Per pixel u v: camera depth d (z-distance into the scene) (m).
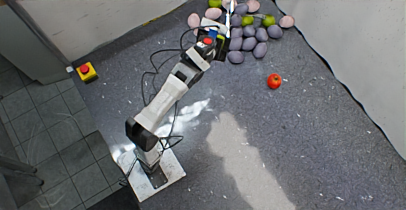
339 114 1.489
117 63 1.594
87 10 1.381
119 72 1.578
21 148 2.326
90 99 1.534
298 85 1.539
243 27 1.595
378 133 1.457
